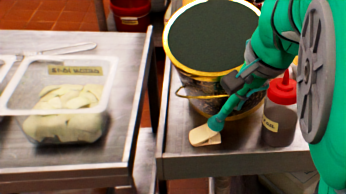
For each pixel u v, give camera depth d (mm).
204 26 742
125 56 959
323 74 136
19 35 968
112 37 1018
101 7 2016
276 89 732
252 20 752
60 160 686
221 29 739
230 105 688
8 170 629
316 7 151
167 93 839
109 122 775
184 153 711
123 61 942
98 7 2008
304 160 777
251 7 770
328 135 141
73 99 719
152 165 1135
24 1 2803
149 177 1100
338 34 133
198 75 686
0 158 672
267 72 573
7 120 742
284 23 386
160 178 728
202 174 744
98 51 960
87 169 654
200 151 720
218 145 779
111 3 2098
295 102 737
